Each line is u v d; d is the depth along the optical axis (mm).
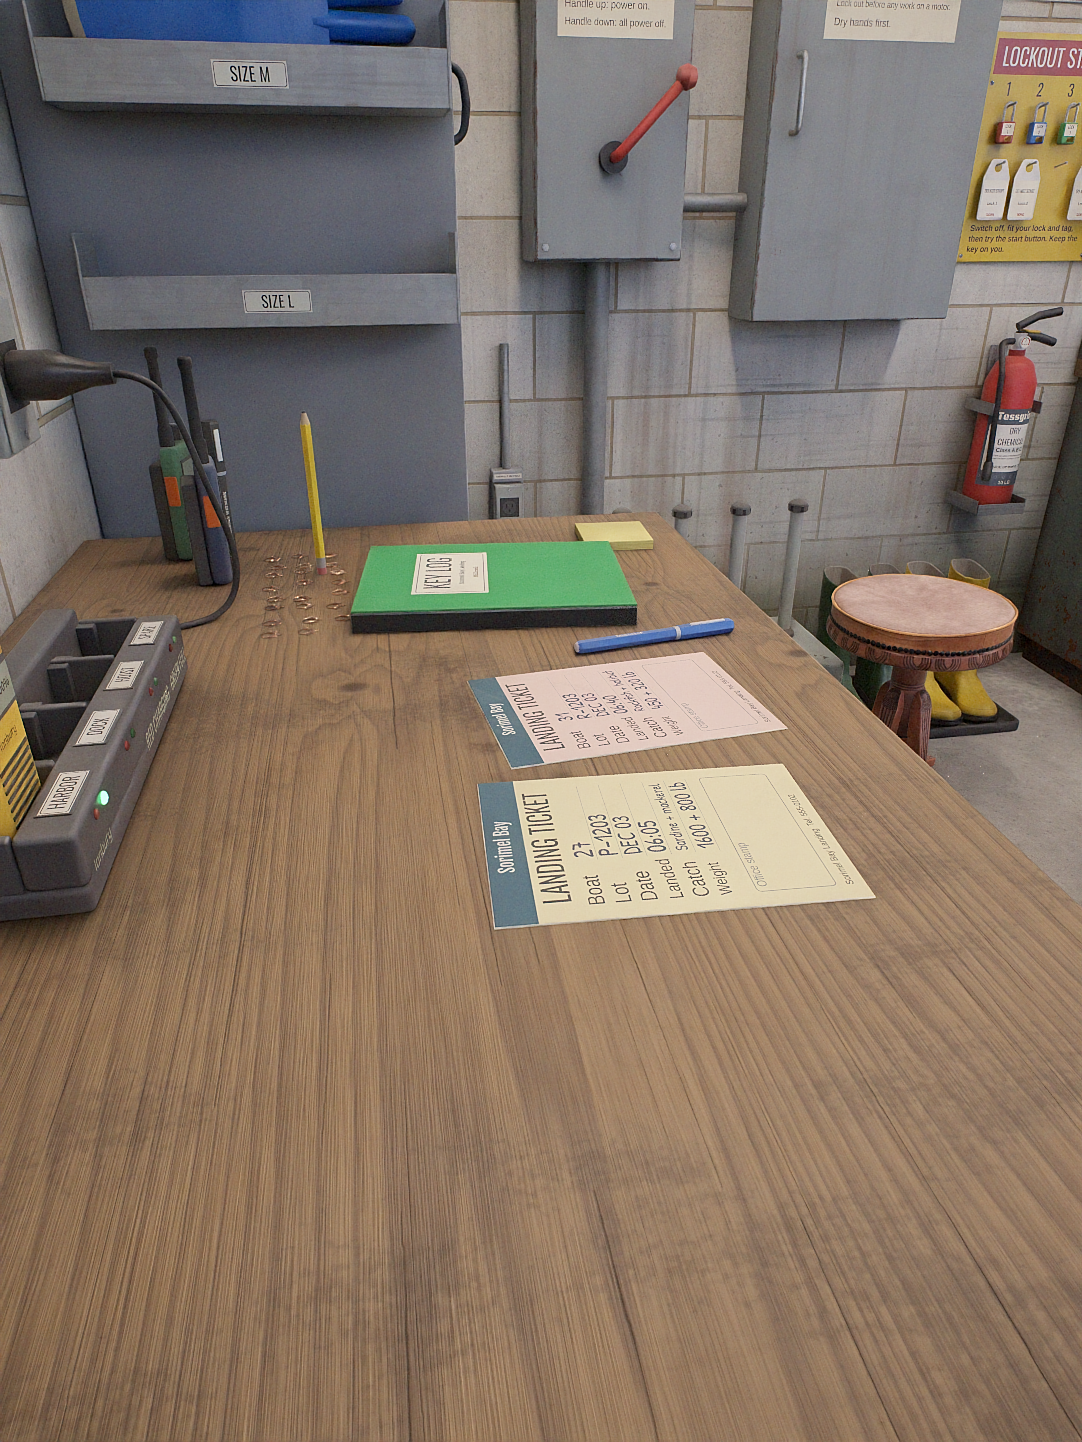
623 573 960
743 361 2420
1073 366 2583
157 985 436
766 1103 376
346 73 917
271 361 1096
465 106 1221
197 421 862
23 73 938
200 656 774
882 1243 324
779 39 1965
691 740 642
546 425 2406
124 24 905
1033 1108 373
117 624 708
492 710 683
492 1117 370
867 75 2024
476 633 817
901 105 2062
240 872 512
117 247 1019
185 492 882
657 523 1124
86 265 974
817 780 597
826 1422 275
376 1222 331
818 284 2203
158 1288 310
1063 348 2555
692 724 663
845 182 2113
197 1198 339
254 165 1007
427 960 450
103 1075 389
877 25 1984
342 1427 274
